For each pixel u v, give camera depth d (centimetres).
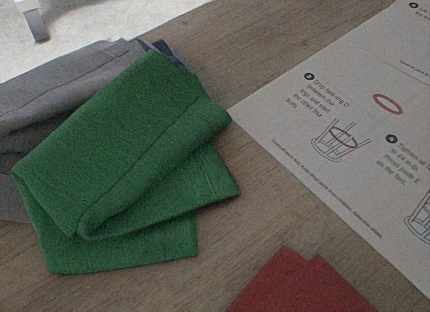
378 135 39.9
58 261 33.3
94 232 33.2
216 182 36.8
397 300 32.0
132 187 34.6
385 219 35.4
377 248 34.1
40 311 32.4
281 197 36.9
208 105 40.2
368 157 38.7
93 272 33.7
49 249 33.7
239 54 46.5
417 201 36.2
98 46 43.8
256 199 36.9
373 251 34.1
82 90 37.8
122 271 33.9
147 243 34.0
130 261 33.6
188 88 40.7
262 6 50.6
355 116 41.2
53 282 33.6
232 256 34.2
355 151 39.1
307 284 32.1
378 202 36.2
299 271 32.7
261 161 39.0
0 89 38.7
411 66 44.3
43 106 36.3
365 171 37.9
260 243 34.8
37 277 33.8
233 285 33.0
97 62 42.0
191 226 35.0
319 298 31.5
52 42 85.4
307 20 49.1
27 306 32.6
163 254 33.7
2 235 35.9
